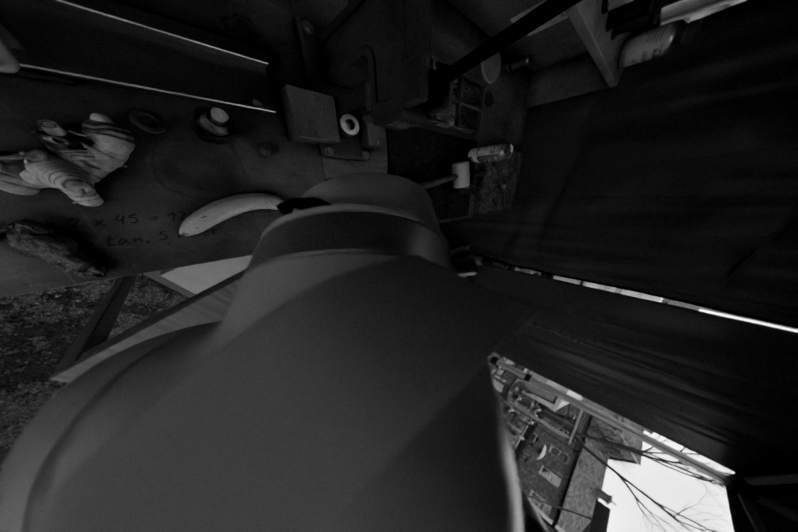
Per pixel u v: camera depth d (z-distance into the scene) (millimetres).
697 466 939
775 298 664
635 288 896
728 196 659
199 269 837
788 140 564
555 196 972
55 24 204
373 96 307
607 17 449
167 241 325
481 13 505
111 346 333
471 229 1310
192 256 350
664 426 996
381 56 279
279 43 325
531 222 1067
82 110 242
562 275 1057
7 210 235
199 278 848
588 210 906
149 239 312
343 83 371
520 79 740
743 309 713
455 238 1419
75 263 260
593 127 811
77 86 235
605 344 1036
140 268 317
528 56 608
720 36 572
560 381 1275
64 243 249
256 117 339
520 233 1127
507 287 1281
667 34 510
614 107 751
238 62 288
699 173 676
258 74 304
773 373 722
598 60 522
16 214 239
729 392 810
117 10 213
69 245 254
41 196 245
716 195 674
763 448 803
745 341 737
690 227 730
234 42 269
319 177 432
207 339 53
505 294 1313
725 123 614
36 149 217
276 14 312
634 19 441
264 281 52
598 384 1129
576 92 713
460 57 546
